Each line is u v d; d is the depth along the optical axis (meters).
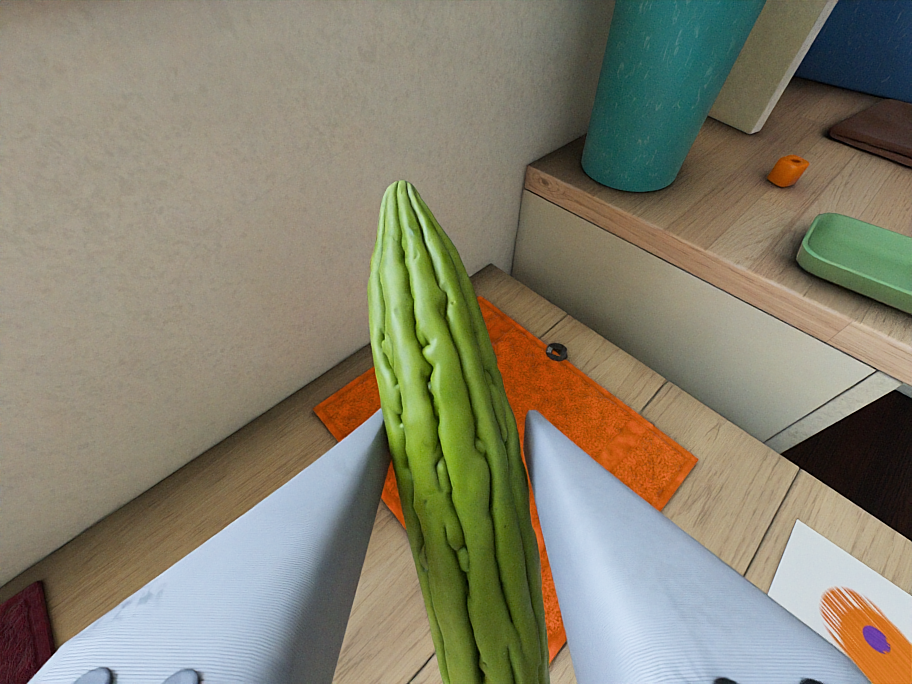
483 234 0.480
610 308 0.481
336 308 0.378
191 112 0.213
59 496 0.291
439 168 0.364
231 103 0.223
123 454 0.308
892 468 1.094
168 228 0.238
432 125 0.330
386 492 0.336
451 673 0.103
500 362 0.420
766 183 0.425
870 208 0.395
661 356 0.464
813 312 0.319
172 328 0.276
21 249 0.197
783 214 0.390
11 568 0.299
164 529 0.323
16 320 0.213
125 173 0.208
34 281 0.208
